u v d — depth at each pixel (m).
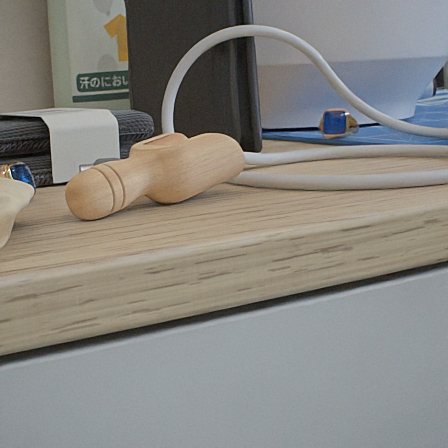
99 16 0.751
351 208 0.338
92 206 0.338
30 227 0.339
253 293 0.303
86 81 0.757
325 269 0.317
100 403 0.285
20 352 0.279
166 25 0.540
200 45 0.497
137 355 0.290
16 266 0.275
